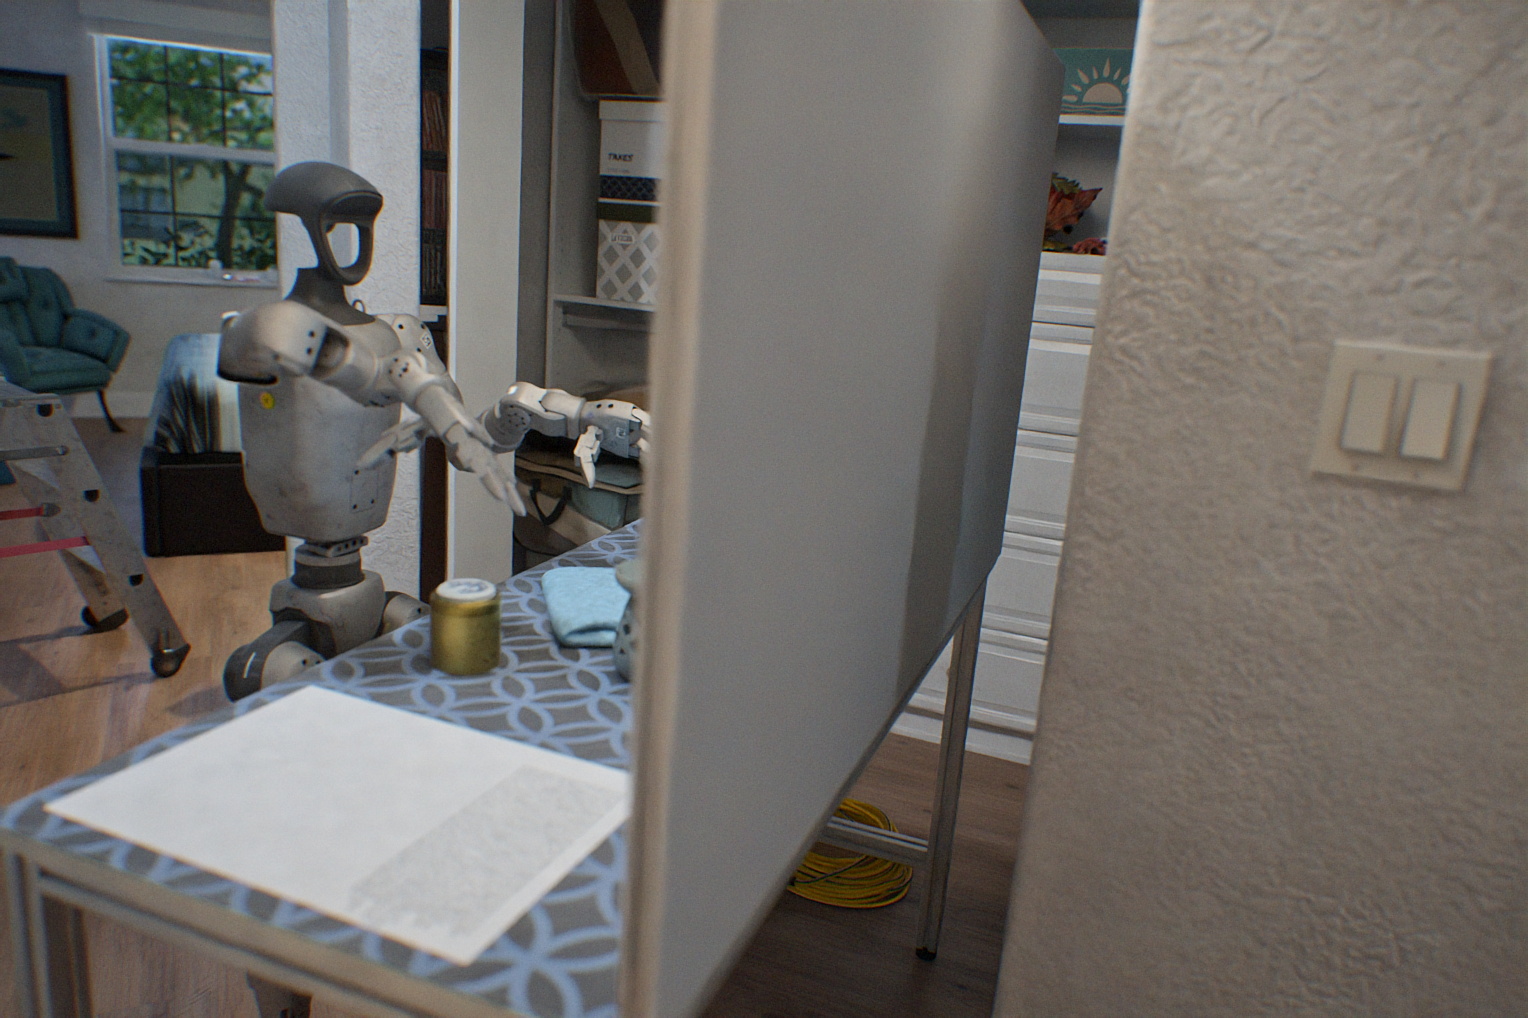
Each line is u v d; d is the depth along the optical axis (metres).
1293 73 0.937
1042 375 2.650
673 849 0.669
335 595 1.503
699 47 0.549
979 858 2.422
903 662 1.247
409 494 2.346
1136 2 2.579
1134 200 1.003
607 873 0.886
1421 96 0.906
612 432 1.552
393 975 0.758
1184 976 1.131
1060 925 1.171
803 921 2.152
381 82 2.124
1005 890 2.308
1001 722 2.863
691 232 0.571
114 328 5.700
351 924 0.799
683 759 0.661
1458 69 0.893
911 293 1.008
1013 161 1.402
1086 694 1.111
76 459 2.752
